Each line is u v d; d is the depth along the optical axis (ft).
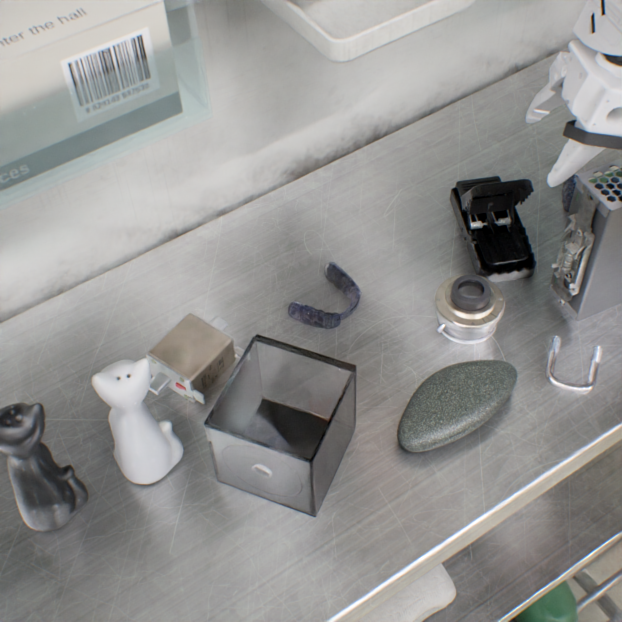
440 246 2.599
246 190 2.760
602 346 2.365
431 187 2.748
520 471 2.151
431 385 2.216
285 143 2.723
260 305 2.489
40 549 2.074
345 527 2.079
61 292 2.600
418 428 2.145
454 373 2.233
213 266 2.583
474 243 2.602
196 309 2.488
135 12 1.589
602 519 3.128
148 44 1.645
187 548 2.062
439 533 2.062
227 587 2.003
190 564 2.038
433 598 2.855
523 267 2.528
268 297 2.506
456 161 2.815
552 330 2.402
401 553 2.036
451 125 2.919
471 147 2.852
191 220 2.709
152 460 2.095
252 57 2.436
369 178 2.782
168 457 2.135
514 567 3.034
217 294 2.519
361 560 2.029
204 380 2.282
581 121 2.121
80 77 1.610
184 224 2.704
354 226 2.660
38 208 2.360
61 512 2.053
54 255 2.495
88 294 2.535
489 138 2.875
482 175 2.773
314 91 2.651
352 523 2.085
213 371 2.310
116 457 2.183
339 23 2.050
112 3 1.600
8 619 1.977
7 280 2.459
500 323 2.422
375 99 2.824
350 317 2.452
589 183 2.151
